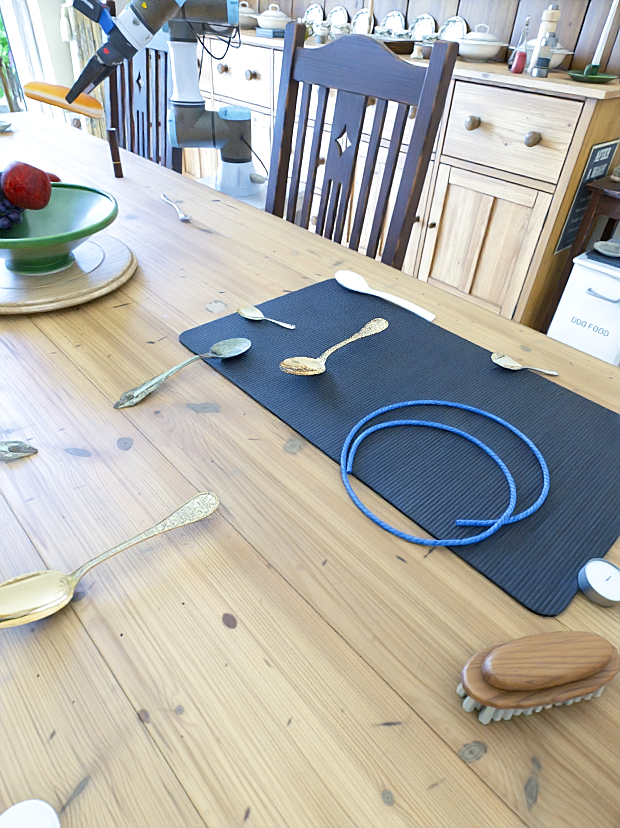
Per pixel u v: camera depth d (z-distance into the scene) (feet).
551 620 1.390
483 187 6.644
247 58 8.733
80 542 1.499
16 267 2.610
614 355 6.428
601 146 5.971
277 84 8.482
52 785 1.046
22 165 2.403
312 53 3.400
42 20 9.254
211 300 2.694
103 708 1.162
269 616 1.354
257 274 2.970
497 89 6.038
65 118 10.256
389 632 1.338
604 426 2.034
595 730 1.183
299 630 1.329
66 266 2.696
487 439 1.934
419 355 2.365
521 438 1.950
